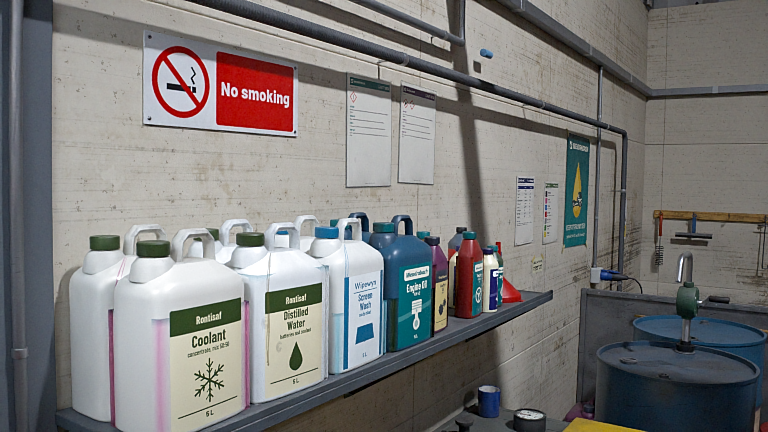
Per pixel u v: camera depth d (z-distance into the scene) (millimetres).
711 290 4648
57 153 996
